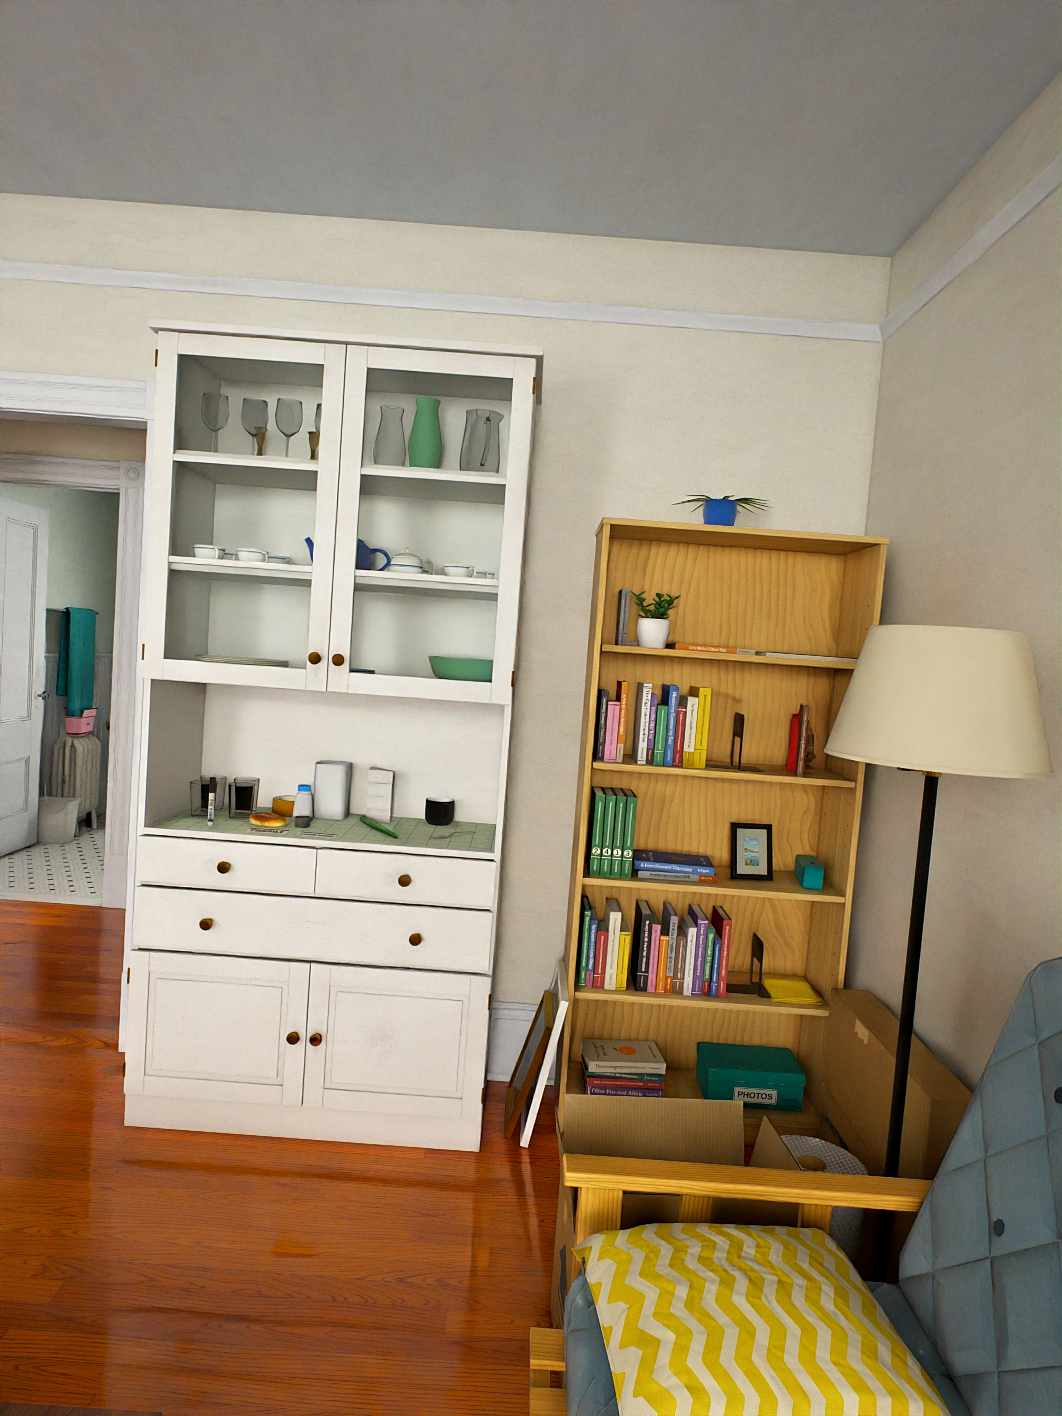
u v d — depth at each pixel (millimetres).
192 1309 1883
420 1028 2511
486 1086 2936
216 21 1960
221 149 2481
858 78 1992
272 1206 2241
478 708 2891
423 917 2488
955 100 2043
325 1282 1990
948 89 2007
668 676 2882
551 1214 2291
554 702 2926
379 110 2244
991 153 2209
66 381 2847
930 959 2218
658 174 2445
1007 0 1734
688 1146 1980
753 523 2885
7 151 2576
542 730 2933
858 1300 1220
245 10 1918
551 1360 1430
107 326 2856
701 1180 1489
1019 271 2032
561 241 2831
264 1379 1720
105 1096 2701
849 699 1649
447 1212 2268
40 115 2378
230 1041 2517
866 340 2840
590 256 2834
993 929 1938
